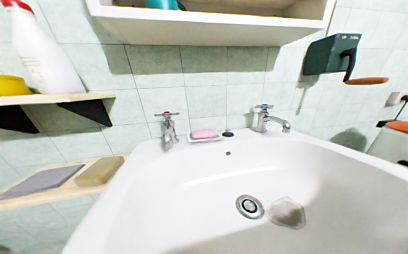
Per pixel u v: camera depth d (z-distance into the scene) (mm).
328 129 625
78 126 378
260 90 456
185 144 374
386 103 628
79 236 144
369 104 612
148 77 363
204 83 403
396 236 186
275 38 330
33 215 476
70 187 304
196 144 371
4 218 455
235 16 238
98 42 308
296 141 370
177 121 438
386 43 485
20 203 266
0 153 365
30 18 209
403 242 174
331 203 273
